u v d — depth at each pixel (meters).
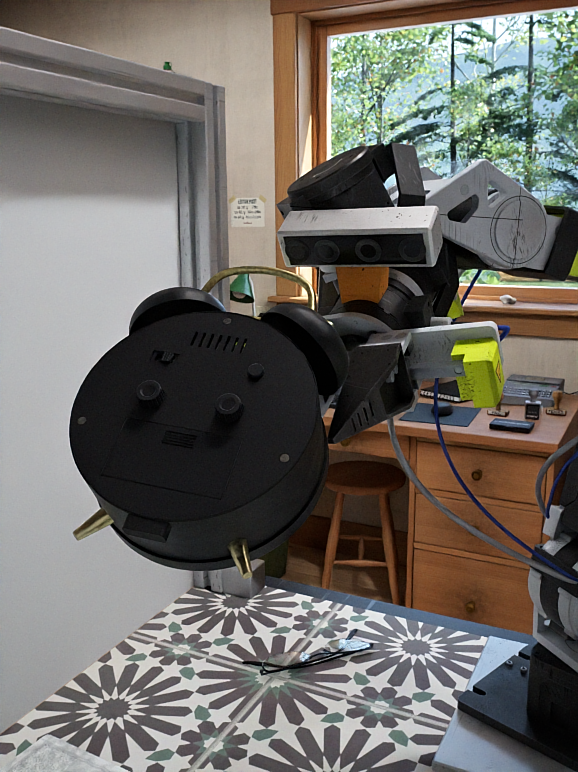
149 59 2.998
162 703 0.699
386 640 0.800
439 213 0.418
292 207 0.453
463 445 2.111
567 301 2.572
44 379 0.668
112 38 3.057
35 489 0.670
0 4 3.285
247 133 2.868
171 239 0.818
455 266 0.503
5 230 0.613
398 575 2.795
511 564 2.116
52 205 0.657
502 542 2.115
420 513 2.212
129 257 0.757
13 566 0.654
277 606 0.874
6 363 0.627
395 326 0.430
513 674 0.704
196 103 0.782
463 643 0.793
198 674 0.744
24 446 0.654
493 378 0.386
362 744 0.642
